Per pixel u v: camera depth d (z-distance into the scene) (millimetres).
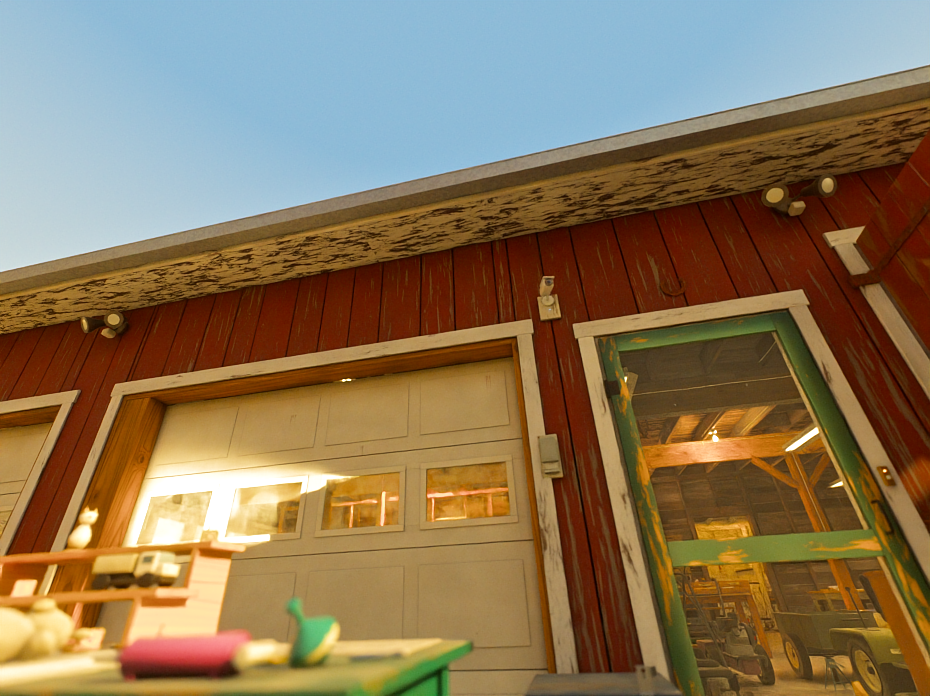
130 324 3472
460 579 2184
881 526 1756
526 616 2044
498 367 2725
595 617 1851
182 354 3176
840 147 2488
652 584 1861
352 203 2780
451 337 2690
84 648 948
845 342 2167
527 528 2234
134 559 1126
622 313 2529
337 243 2997
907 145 2492
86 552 1287
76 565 2532
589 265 2746
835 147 2486
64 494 2801
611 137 2510
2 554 2661
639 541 1949
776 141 2439
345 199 2797
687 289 2508
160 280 3261
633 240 2763
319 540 2447
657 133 2458
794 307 2293
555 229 2953
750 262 2502
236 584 2427
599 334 2472
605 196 2730
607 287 2637
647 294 2552
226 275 3239
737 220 2660
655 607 1820
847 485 1862
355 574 2310
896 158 2565
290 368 2858
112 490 2732
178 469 2894
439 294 2906
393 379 2857
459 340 2666
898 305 2195
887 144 2482
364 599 2240
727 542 1847
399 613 2172
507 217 2850
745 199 2721
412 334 2796
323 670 652
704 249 2613
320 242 2983
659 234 2740
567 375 2416
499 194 2687
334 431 2761
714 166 2567
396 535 2365
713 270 2530
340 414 2812
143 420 2973
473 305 2797
